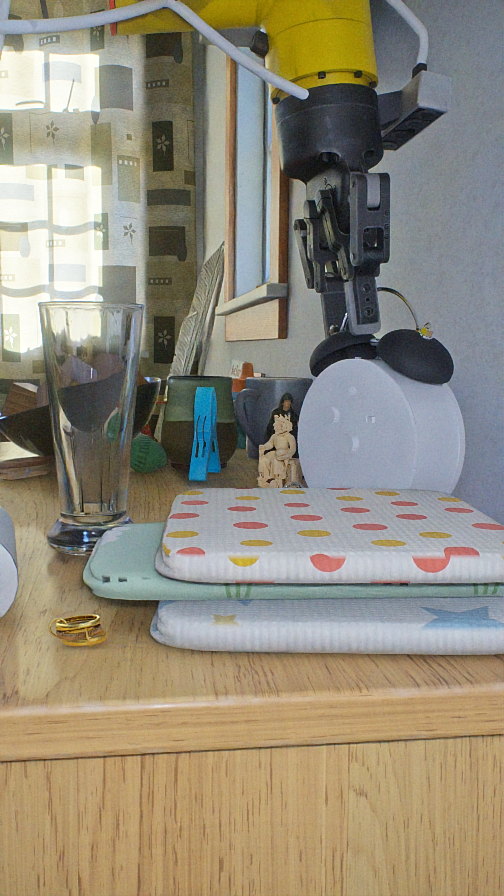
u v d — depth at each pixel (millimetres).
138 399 975
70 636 384
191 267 3188
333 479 634
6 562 408
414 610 397
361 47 606
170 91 3066
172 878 352
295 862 359
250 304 1754
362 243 586
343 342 626
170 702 332
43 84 3043
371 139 612
